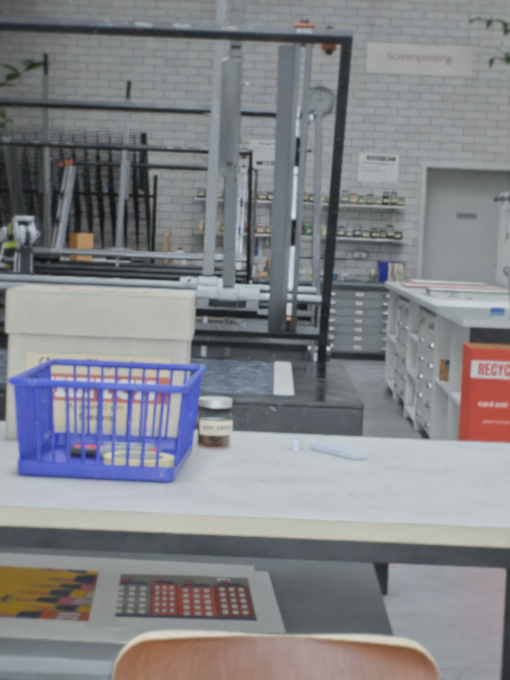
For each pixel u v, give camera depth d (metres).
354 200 16.351
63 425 2.723
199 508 2.138
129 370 2.668
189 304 2.707
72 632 2.300
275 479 2.416
